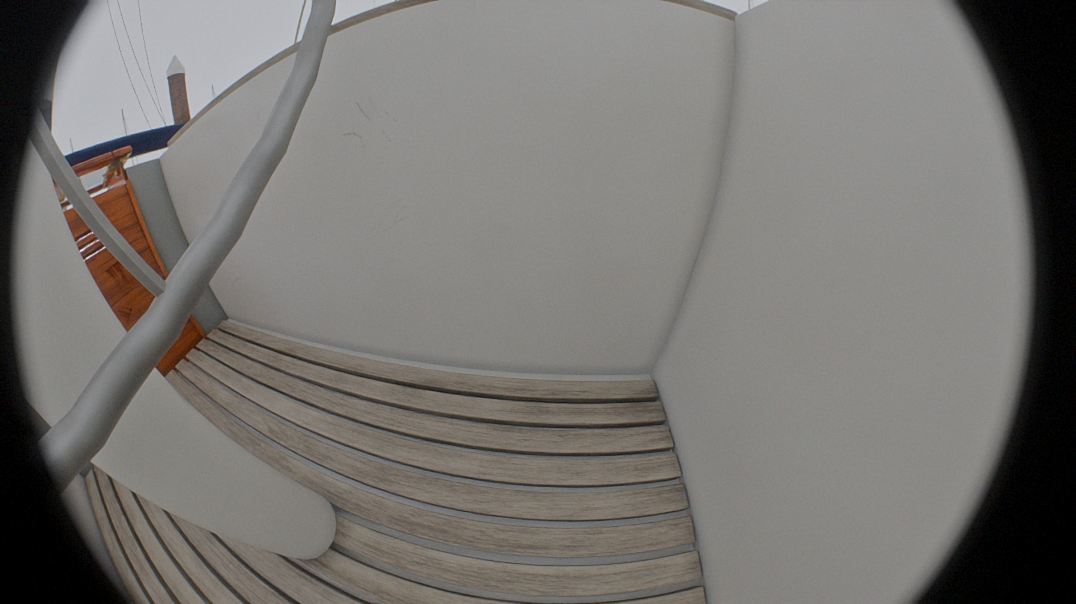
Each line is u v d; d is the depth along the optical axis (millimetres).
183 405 104
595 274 414
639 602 161
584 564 233
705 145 287
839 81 88
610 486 335
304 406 416
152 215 327
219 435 135
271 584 119
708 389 312
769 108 183
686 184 321
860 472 64
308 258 453
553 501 309
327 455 337
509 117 302
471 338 519
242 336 567
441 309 484
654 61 241
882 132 66
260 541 118
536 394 490
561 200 356
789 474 133
